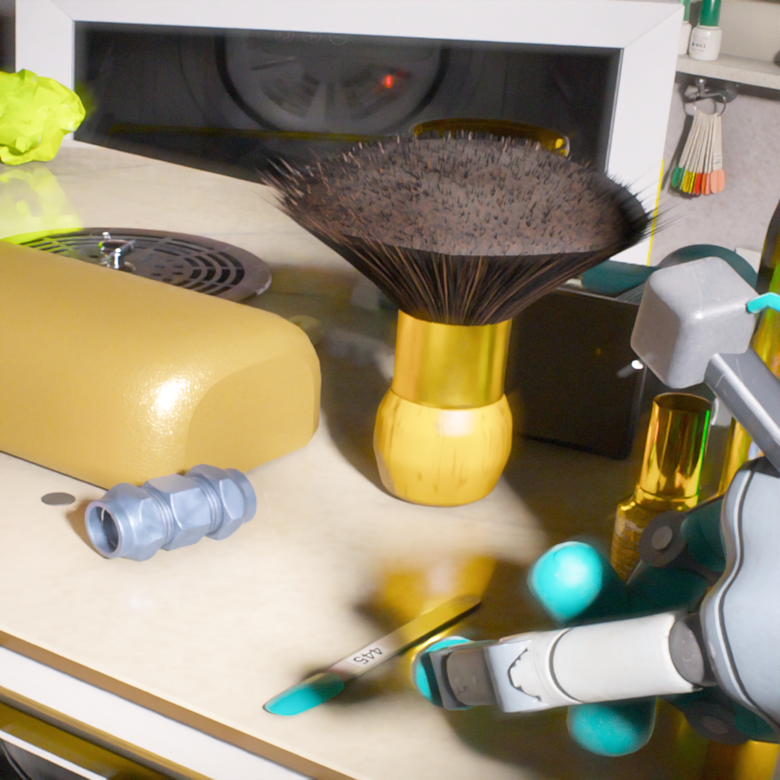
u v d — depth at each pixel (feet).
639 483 2.073
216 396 2.249
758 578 1.287
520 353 2.491
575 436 2.493
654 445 2.035
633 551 2.072
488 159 2.091
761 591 1.277
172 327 2.288
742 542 1.314
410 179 2.069
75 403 2.245
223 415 2.272
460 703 1.522
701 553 1.527
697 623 1.318
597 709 1.524
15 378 2.294
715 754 1.717
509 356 2.499
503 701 1.428
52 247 3.250
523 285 2.086
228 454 2.307
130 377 2.213
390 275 2.094
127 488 2.107
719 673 1.292
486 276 2.046
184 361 2.224
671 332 1.254
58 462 2.289
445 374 2.207
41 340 2.291
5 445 2.335
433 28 4.658
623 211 2.120
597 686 1.371
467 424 2.231
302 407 2.401
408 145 2.170
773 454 1.299
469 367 2.206
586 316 2.432
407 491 2.281
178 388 2.208
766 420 1.283
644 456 2.057
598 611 1.539
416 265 2.033
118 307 2.346
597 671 1.364
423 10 4.636
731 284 1.253
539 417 2.508
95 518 2.123
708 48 6.761
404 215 2.025
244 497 2.160
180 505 2.110
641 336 1.293
